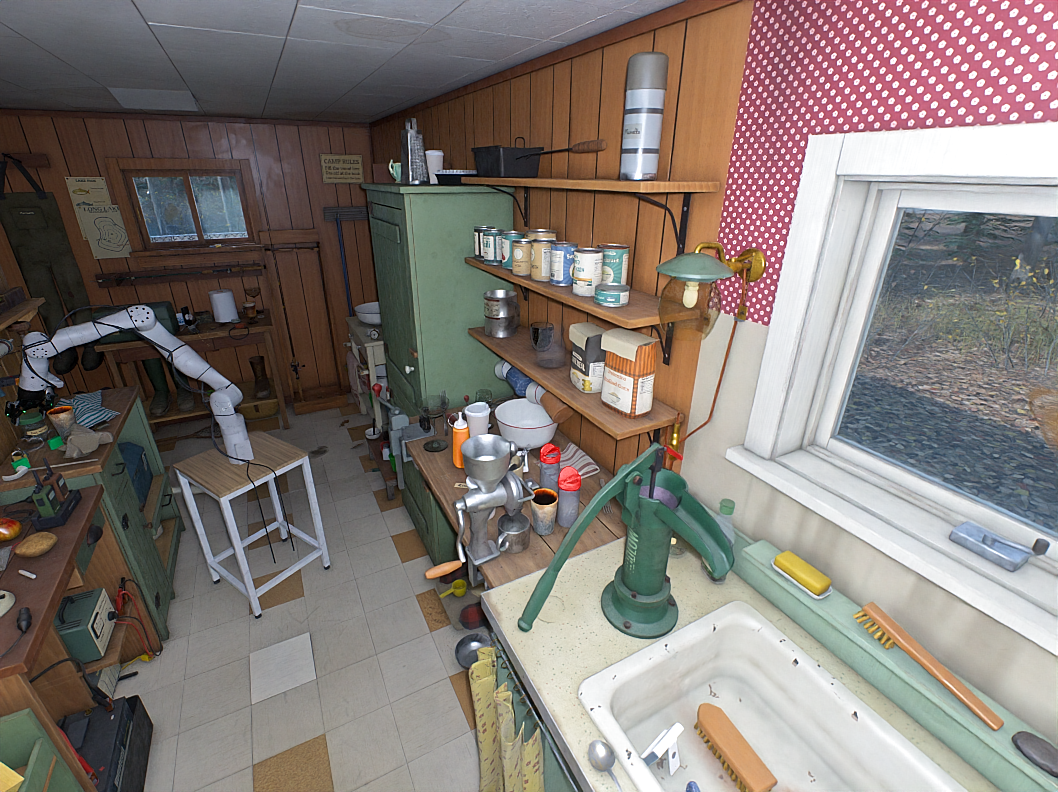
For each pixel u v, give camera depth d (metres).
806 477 1.002
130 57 1.564
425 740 1.679
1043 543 0.716
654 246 1.267
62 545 1.403
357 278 4.031
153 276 3.239
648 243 1.284
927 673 0.808
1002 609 0.703
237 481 1.943
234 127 3.298
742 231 1.029
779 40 0.885
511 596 1.125
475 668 1.115
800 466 1.028
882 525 0.868
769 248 0.981
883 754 0.834
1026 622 0.681
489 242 1.675
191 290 3.520
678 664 1.009
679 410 1.297
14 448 1.665
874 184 0.868
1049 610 0.694
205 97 2.410
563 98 1.491
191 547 2.535
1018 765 0.689
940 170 0.702
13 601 1.208
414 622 2.126
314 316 3.981
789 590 0.989
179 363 1.895
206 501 2.892
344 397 4.059
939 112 0.702
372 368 3.186
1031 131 0.612
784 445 1.060
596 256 1.237
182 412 3.389
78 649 1.545
